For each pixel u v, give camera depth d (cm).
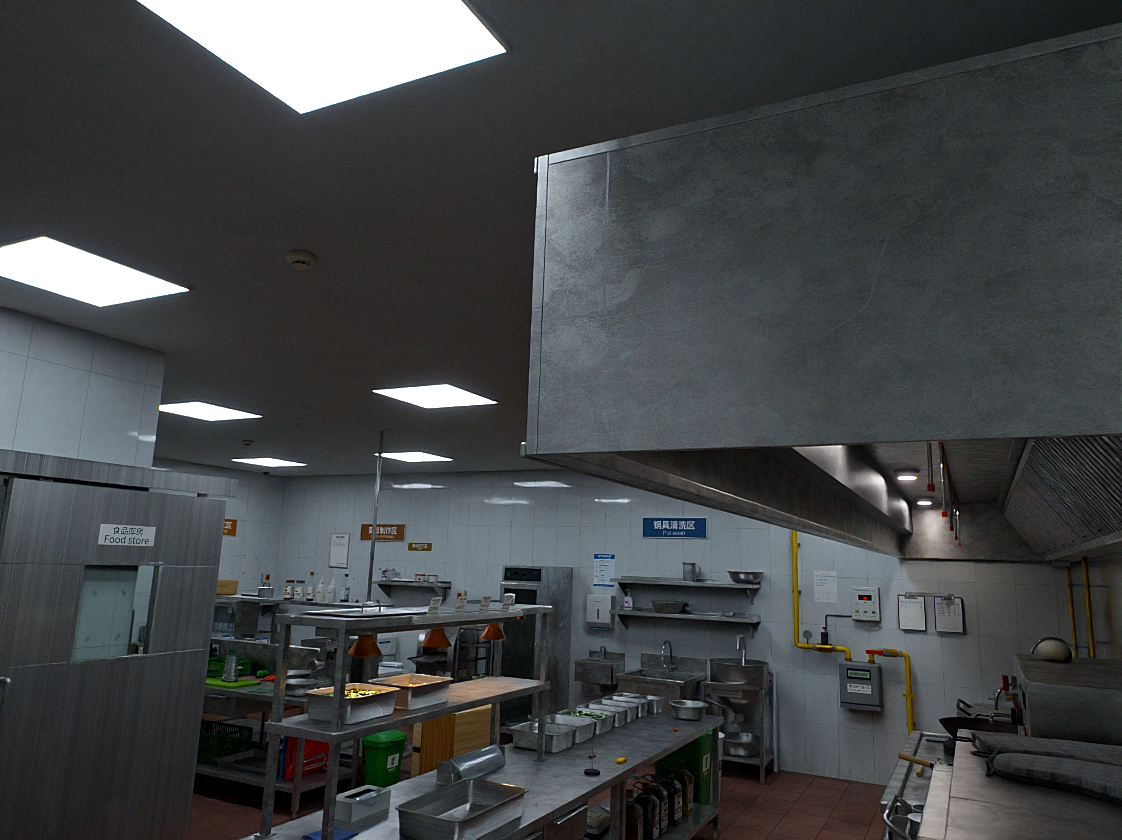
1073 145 99.6
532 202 239.9
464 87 183.0
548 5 155.3
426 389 504.9
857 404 105.7
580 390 125.2
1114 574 450.2
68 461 379.8
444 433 683.8
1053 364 96.3
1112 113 98.3
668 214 123.7
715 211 120.2
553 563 896.6
